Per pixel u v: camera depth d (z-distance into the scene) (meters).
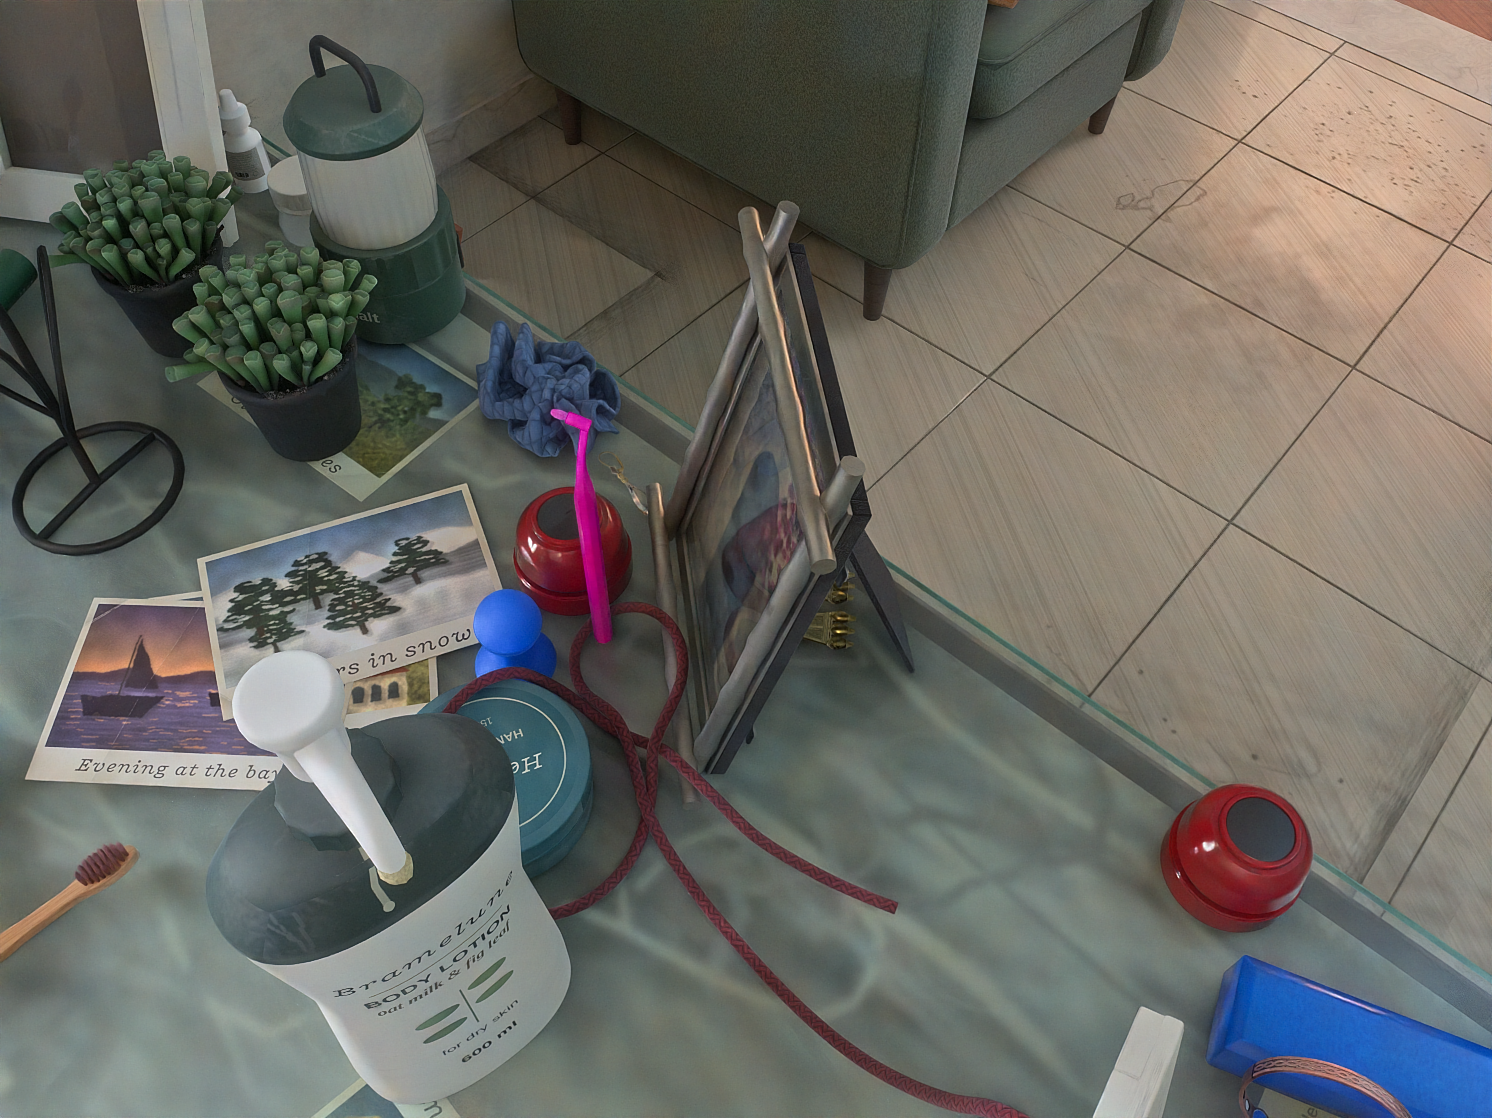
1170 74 2.300
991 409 1.784
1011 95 1.627
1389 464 1.735
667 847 0.551
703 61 1.696
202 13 0.715
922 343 1.861
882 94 1.520
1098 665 1.532
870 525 1.656
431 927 0.370
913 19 1.420
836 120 1.599
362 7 1.791
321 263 0.661
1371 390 1.821
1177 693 1.510
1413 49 2.375
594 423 0.676
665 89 1.788
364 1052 0.433
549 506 0.616
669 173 2.095
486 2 1.964
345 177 0.651
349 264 0.663
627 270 1.948
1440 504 1.693
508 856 0.388
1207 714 1.493
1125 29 1.878
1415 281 1.968
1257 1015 0.490
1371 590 1.604
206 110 0.738
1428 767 1.453
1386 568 1.626
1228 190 2.095
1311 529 1.663
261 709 0.294
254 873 0.333
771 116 1.674
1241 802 0.526
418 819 0.343
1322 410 1.794
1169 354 1.857
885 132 1.556
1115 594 1.595
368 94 0.628
